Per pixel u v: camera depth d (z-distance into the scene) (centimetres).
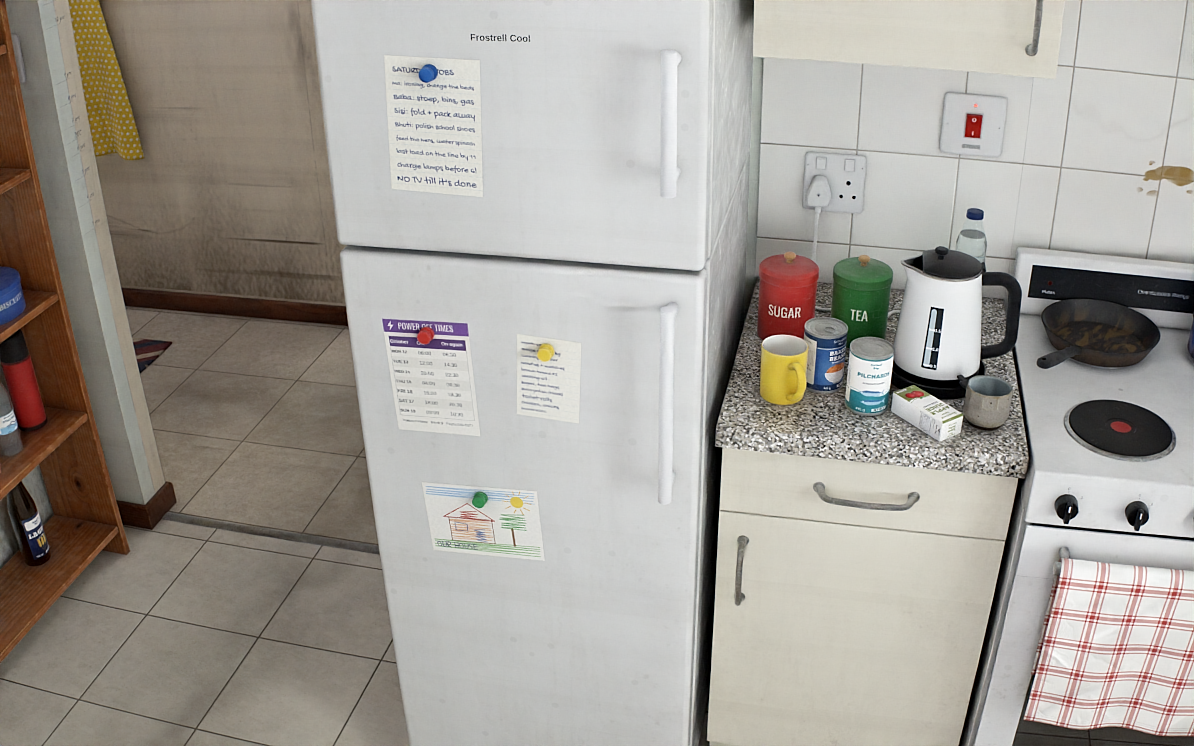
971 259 194.9
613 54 161.0
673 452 190.0
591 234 175.0
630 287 177.7
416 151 175.3
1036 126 213.7
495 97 168.2
